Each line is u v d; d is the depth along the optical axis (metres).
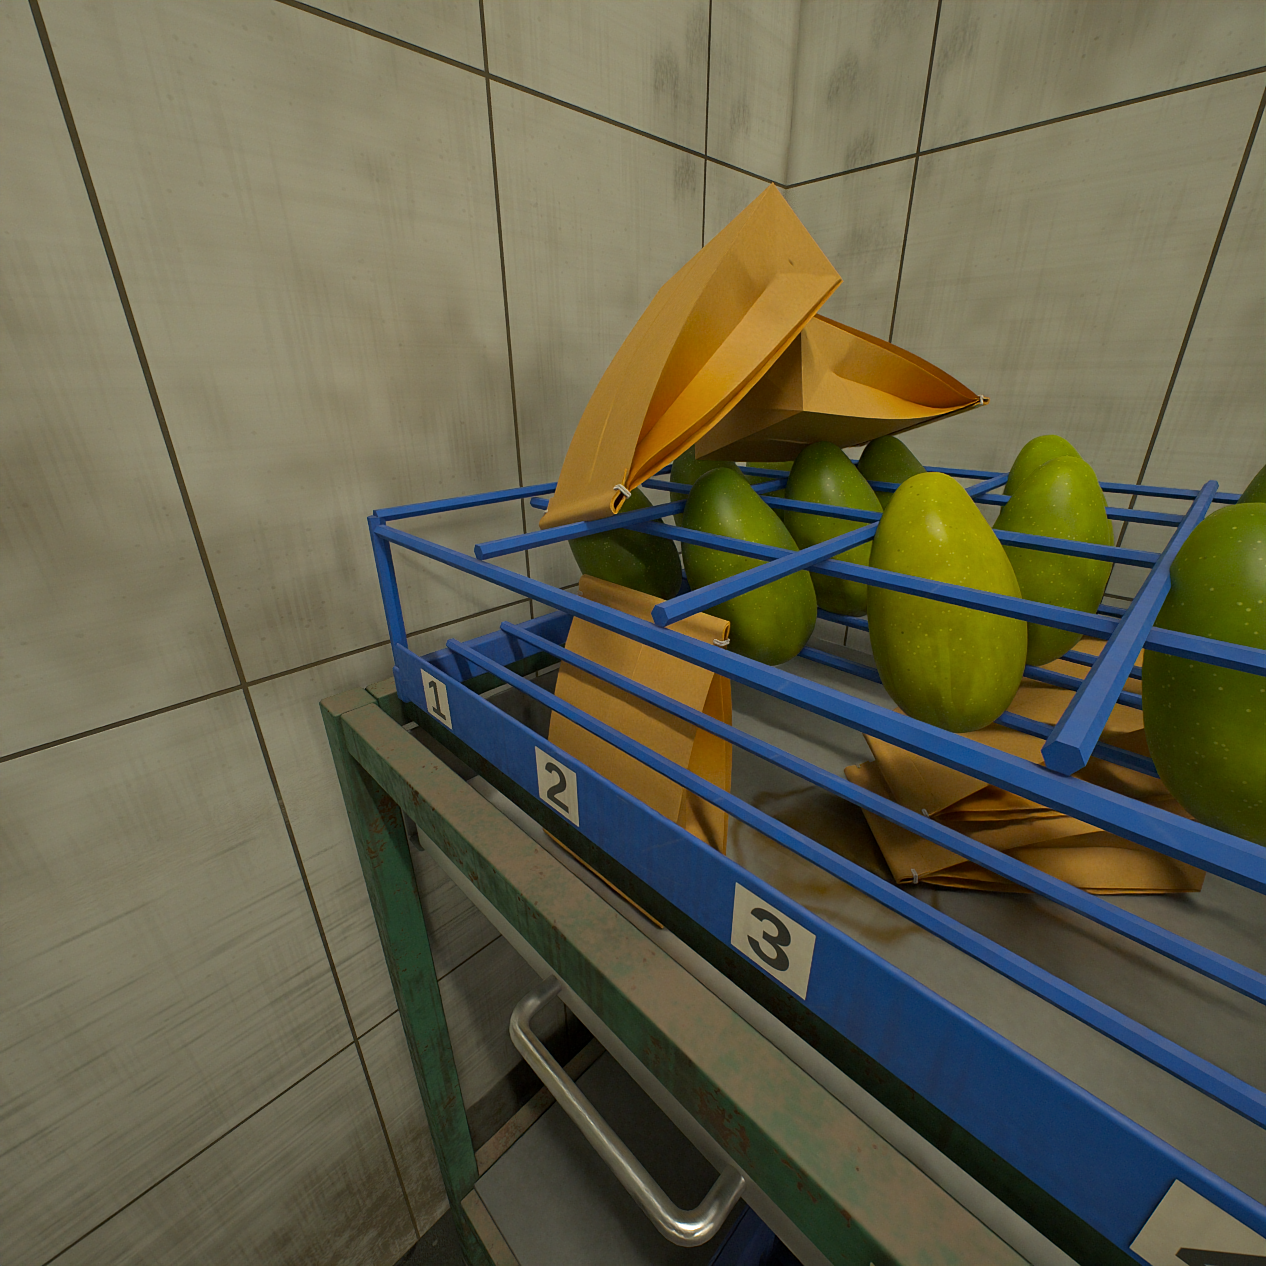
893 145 0.588
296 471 0.403
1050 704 0.389
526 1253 0.583
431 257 0.426
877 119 0.591
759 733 0.563
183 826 0.415
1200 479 0.501
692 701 0.324
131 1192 0.461
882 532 0.285
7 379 0.298
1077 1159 0.139
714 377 0.308
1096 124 0.484
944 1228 0.148
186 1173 0.490
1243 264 0.449
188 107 0.317
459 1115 0.585
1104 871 0.380
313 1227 0.607
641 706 0.347
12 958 0.366
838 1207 0.153
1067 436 0.557
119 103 0.299
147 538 0.356
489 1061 0.737
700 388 0.307
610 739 0.296
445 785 0.312
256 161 0.343
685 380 0.307
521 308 0.486
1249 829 0.211
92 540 0.339
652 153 0.533
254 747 0.434
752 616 0.340
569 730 0.392
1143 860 0.374
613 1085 0.722
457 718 0.332
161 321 0.333
